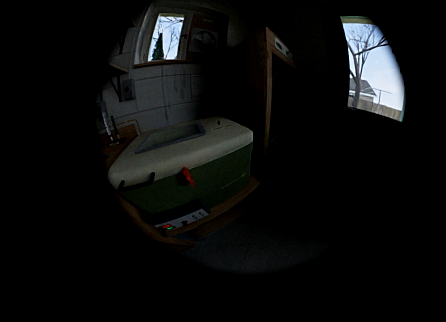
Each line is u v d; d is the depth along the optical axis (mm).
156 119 350
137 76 194
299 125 734
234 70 568
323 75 471
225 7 361
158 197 102
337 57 336
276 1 375
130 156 86
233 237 293
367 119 261
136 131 246
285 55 458
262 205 609
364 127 285
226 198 322
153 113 329
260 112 464
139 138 178
